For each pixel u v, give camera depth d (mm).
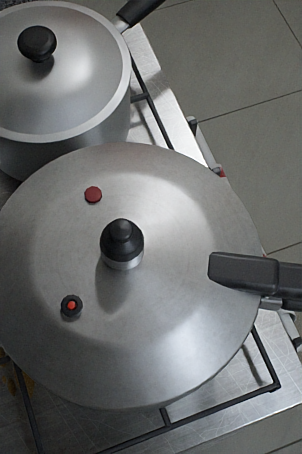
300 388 595
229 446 1345
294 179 1632
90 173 461
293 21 1867
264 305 460
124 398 402
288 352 610
